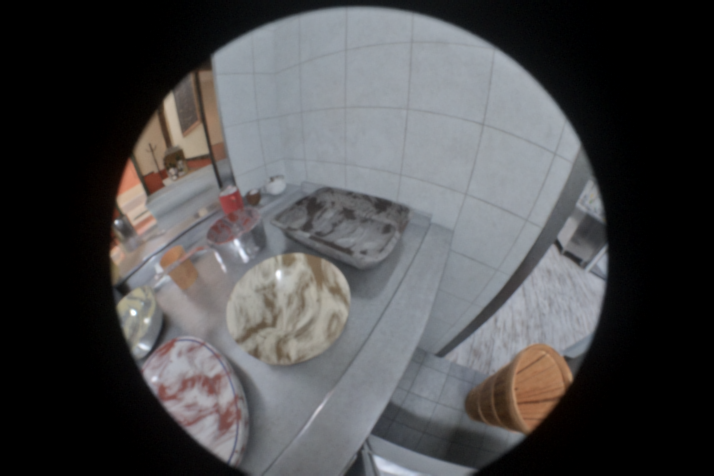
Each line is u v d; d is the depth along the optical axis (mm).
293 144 627
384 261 414
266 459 118
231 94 360
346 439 147
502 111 246
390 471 180
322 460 122
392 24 211
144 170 2236
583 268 1530
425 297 319
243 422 134
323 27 264
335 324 250
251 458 114
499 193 369
